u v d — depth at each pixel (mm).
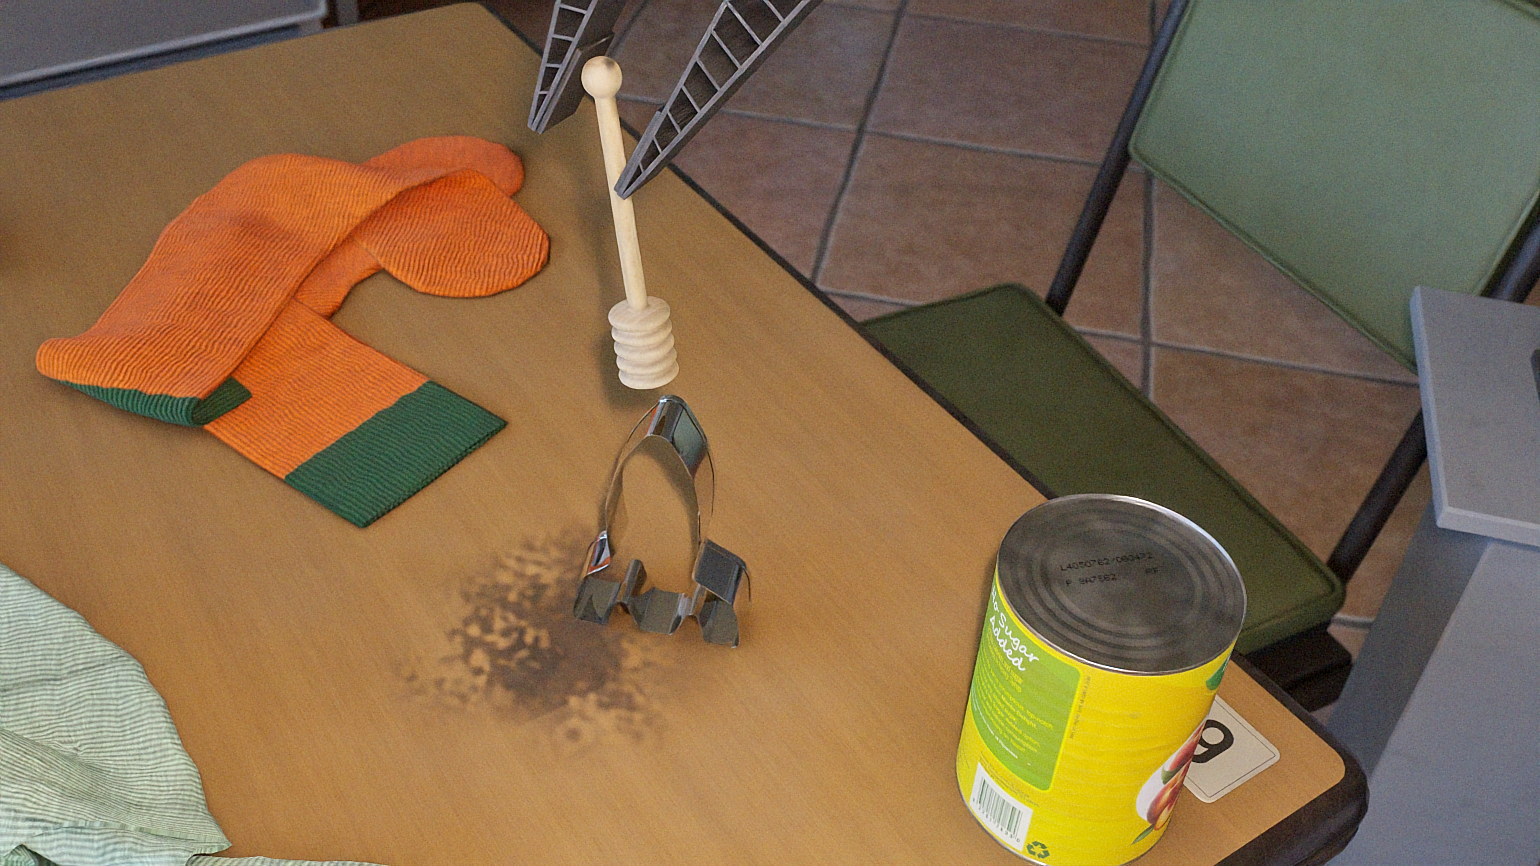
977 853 496
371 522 600
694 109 445
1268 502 1717
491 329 704
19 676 529
